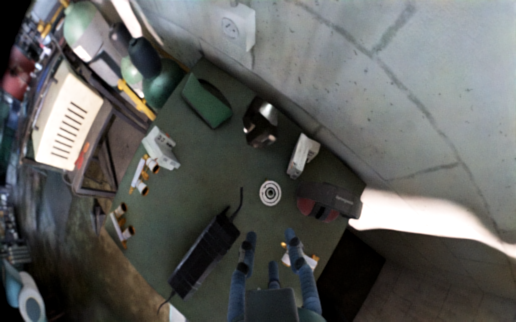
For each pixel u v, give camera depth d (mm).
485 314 485
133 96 625
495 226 259
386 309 1184
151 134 343
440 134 240
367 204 725
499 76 105
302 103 442
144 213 406
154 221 410
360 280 1475
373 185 555
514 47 68
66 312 730
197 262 353
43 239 737
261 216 466
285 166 490
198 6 309
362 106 322
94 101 591
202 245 359
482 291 555
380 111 301
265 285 450
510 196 184
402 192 467
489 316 456
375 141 380
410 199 465
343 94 328
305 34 260
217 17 279
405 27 157
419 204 450
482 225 297
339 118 399
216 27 355
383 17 165
